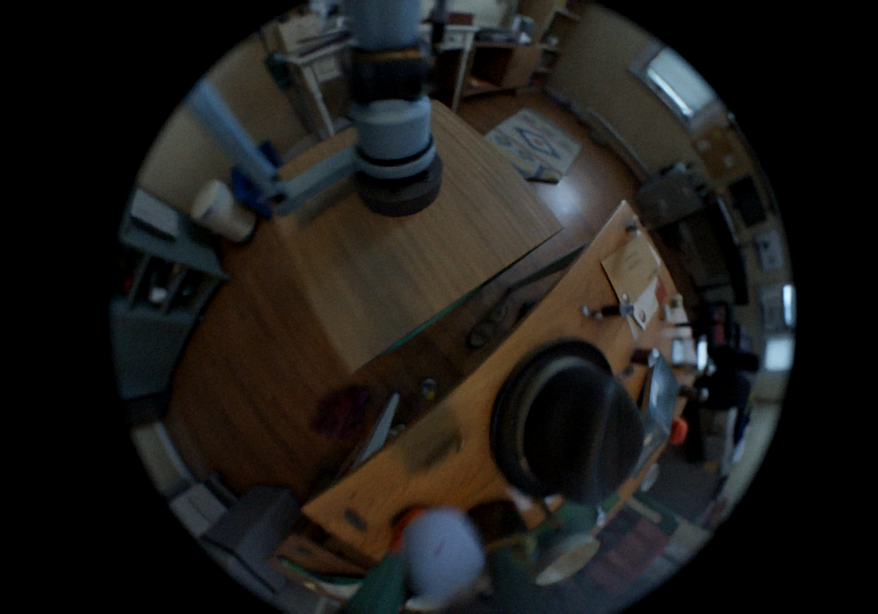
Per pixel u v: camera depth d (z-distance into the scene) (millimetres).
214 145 399
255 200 699
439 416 242
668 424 271
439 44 105
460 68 731
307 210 293
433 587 52
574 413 176
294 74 361
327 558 228
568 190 1227
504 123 1211
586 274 297
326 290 288
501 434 248
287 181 290
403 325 301
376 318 296
